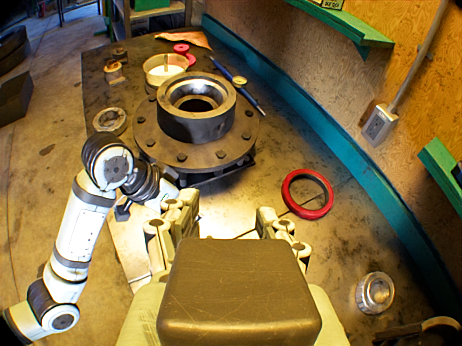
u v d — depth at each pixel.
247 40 1.020
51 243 1.274
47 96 2.099
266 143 0.795
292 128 0.856
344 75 0.667
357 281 0.555
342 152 0.780
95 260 1.291
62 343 0.899
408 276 0.567
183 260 0.057
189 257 0.059
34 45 2.909
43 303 0.271
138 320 0.058
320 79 0.760
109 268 1.283
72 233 0.295
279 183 0.710
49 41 2.967
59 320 0.283
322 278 0.555
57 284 0.286
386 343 0.392
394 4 0.411
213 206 0.640
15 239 1.198
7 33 2.284
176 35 1.190
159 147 0.574
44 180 1.532
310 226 0.640
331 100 0.754
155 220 0.127
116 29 1.990
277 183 0.709
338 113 0.748
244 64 1.076
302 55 0.784
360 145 0.711
